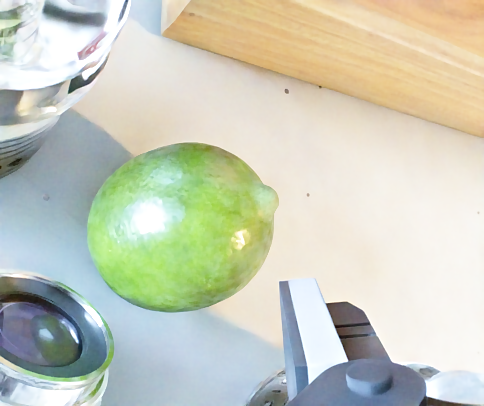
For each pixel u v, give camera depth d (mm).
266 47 238
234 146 243
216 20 219
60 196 199
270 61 249
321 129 272
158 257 163
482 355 299
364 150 284
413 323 277
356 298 261
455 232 308
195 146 176
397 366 67
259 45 236
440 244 300
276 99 261
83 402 150
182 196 162
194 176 165
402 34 235
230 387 218
